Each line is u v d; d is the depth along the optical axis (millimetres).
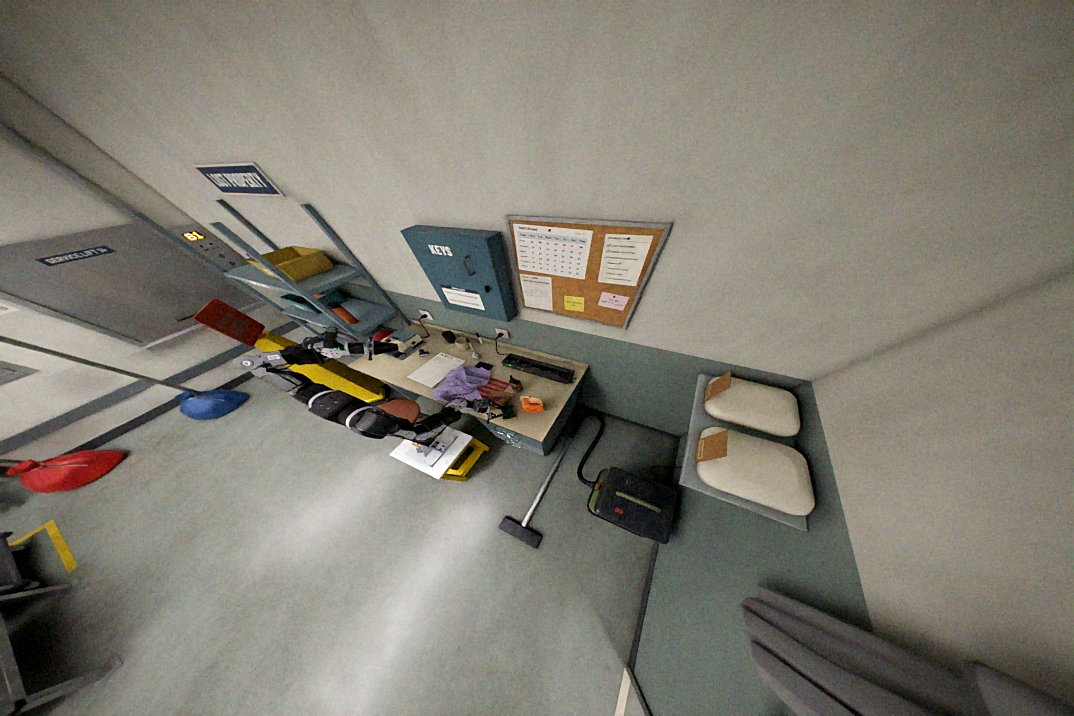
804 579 564
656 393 1304
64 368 1678
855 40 320
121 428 1991
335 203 1001
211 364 2135
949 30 293
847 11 307
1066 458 337
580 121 493
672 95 418
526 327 1246
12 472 1527
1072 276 408
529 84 476
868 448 569
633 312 876
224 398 2067
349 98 628
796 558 602
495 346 1523
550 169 588
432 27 461
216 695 1014
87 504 1613
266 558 1346
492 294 976
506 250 859
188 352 2001
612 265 733
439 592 1206
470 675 1015
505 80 484
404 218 920
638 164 515
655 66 399
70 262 1439
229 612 1196
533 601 1164
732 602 707
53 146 1290
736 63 368
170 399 2155
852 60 332
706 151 460
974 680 272
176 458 1823
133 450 1894
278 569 1307
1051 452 349
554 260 801
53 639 1161
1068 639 283
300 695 1002
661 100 428
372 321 1586
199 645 1121
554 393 1227
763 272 599
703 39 362
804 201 466
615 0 363
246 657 1086
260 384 2351
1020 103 313
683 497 1249
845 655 374
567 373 1274
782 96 377
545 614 1131
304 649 1094
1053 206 367
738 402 807
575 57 424
